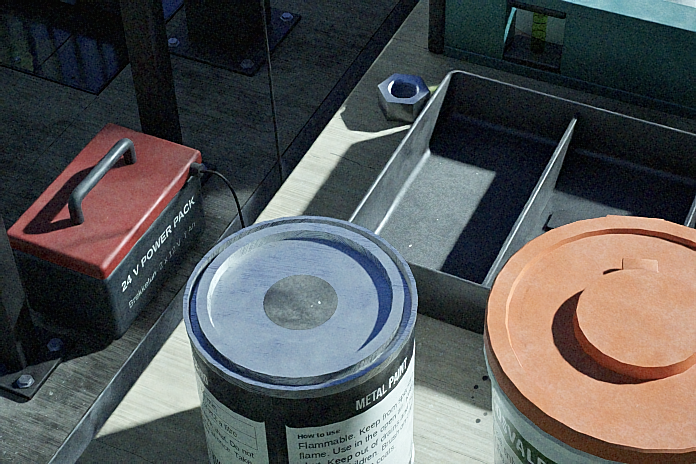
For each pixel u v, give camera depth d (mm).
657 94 857
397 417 607
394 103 852
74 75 2050
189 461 675
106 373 1626
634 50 842
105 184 1649
